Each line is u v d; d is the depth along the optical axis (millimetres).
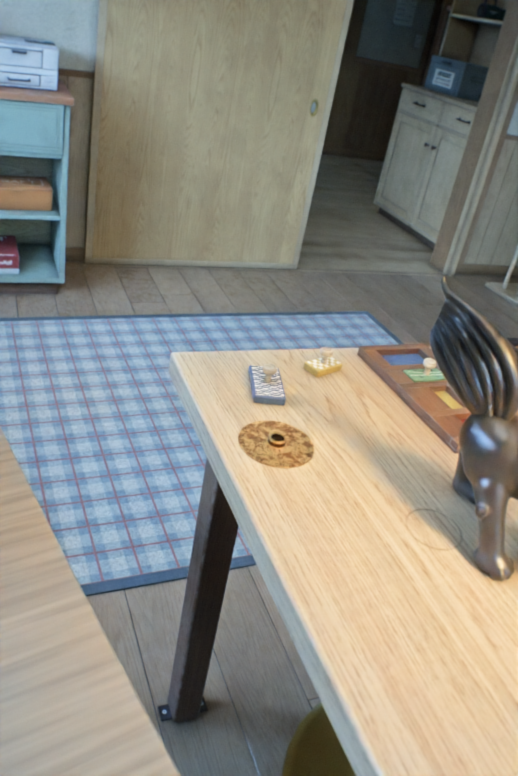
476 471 623
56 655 520
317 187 5154
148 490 1754
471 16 4000
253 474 696
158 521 1660
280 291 3139
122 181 2860
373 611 562
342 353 982
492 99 3367
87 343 2371
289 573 584
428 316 3213
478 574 624
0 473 691
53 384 2104
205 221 3106
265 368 832
